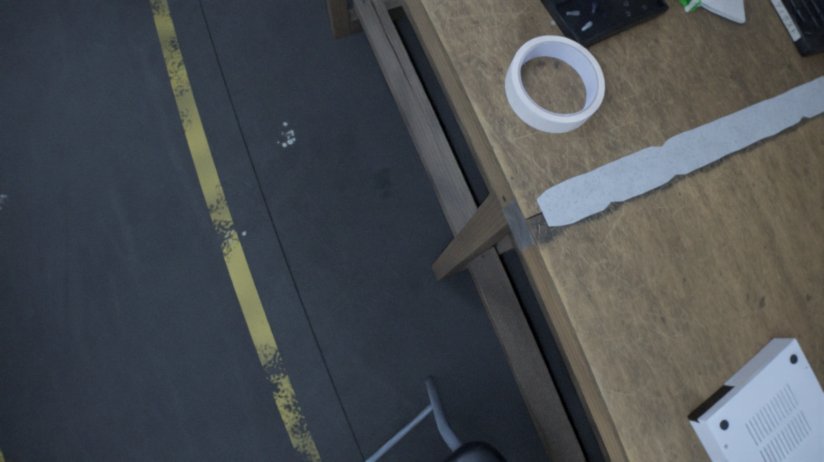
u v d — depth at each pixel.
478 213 0.583
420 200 1.206
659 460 0.387
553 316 0.446
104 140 1.176
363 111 1.244
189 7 1.272
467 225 0.659
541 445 1.105
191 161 1.182
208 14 1.271
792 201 0.449
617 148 0.444
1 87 1.183
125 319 1.090
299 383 1.094
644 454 0.387
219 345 1.097
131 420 1.043
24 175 1.139
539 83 0.451
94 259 1.112
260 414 1.073
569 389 1.137
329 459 1.064
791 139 0.465
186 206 1.158
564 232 0.422
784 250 0.437
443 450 1.087
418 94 1.156
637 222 0.430
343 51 1.276
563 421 1.024
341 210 1.186
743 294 0.424
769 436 0.369
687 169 0.445
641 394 0.398
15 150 1.150
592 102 0.425
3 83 1.186
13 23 1.226
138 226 1.138
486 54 0.453
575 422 1.122
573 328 0.407
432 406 0.892
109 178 1.157
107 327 1.082
